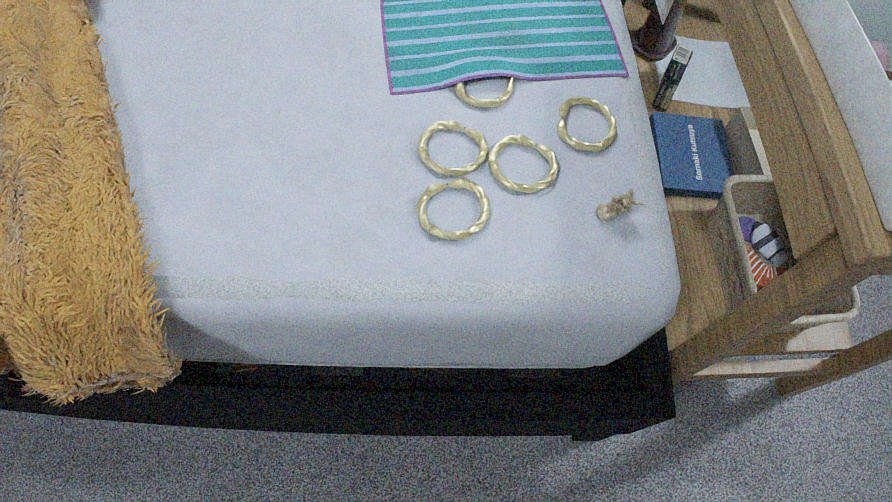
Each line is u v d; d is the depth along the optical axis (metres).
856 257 0.422
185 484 1.012
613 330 0.590
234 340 0.643
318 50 0.692
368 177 0.613
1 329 0.489
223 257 0.573
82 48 0.657
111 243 0.541
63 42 0.659
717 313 0.909
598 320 0.573
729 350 0.702
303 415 0.723
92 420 1.056
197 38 0.704
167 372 0.565
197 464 1.028
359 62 0.683
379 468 1.033
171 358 0.573
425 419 0.723
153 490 1.005
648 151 0.641
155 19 0.721
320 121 0.645
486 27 0.708
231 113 0.650
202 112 0.651
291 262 0.570
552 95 0.663
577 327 0.582
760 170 0.948
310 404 0.728
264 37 0.702
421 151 0.615
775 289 0.567
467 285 0.565
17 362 0.498
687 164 1.003
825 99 0.470
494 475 1.029
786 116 0.529
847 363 0.869
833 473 1.015
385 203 0.600
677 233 0.971
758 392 1.090
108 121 0.610
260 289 0.564
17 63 0.586
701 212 0.989
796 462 1.028
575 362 0.723
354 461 1.037
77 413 0.836
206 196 0.603
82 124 0.605
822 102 0.469
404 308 0.566
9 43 0.594
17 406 0.825
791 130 0.522
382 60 0.684
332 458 1.039
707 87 1.112
